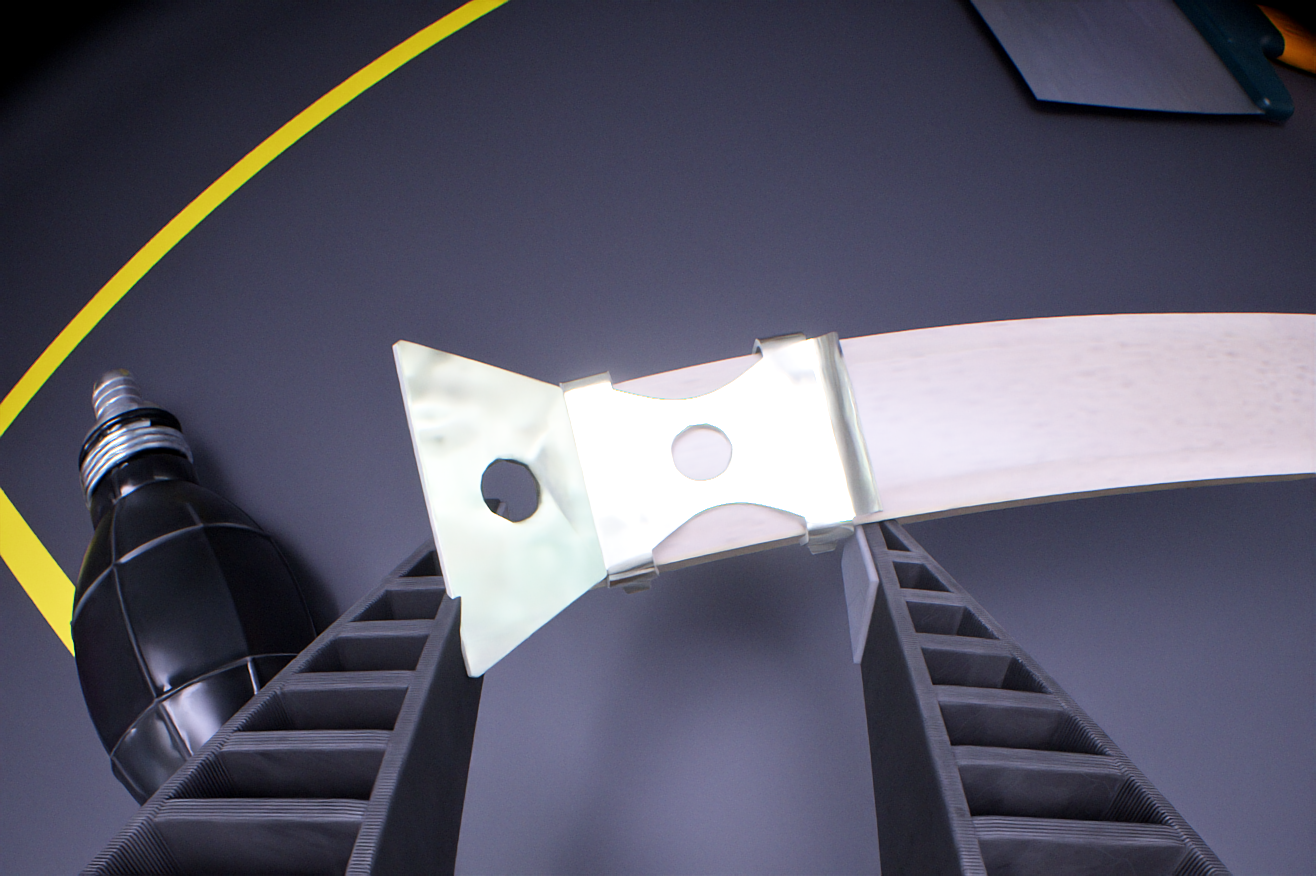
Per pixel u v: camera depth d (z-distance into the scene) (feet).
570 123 0.669
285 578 0.562
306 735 0.271
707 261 0.663
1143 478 0.351
